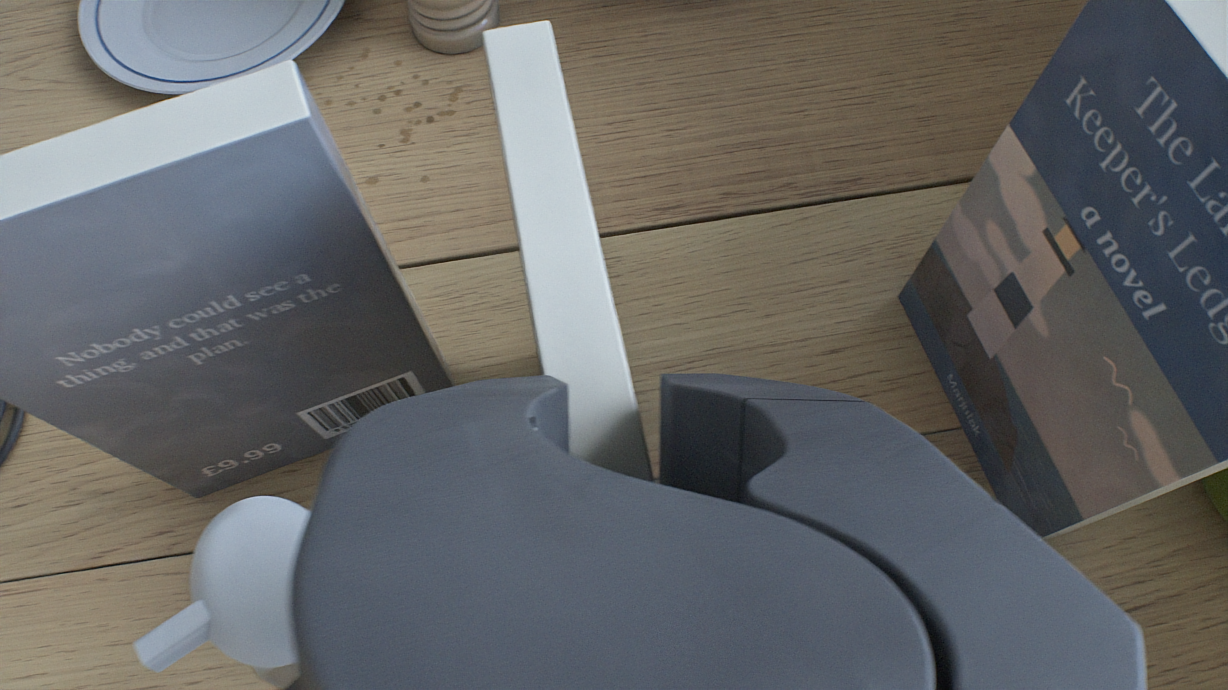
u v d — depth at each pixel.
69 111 0.460
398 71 0.462
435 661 0.053
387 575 0.064
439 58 0.465
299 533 0.184
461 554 0.067
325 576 0.064
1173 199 0.215
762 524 0.072
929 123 0.432
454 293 0.400
